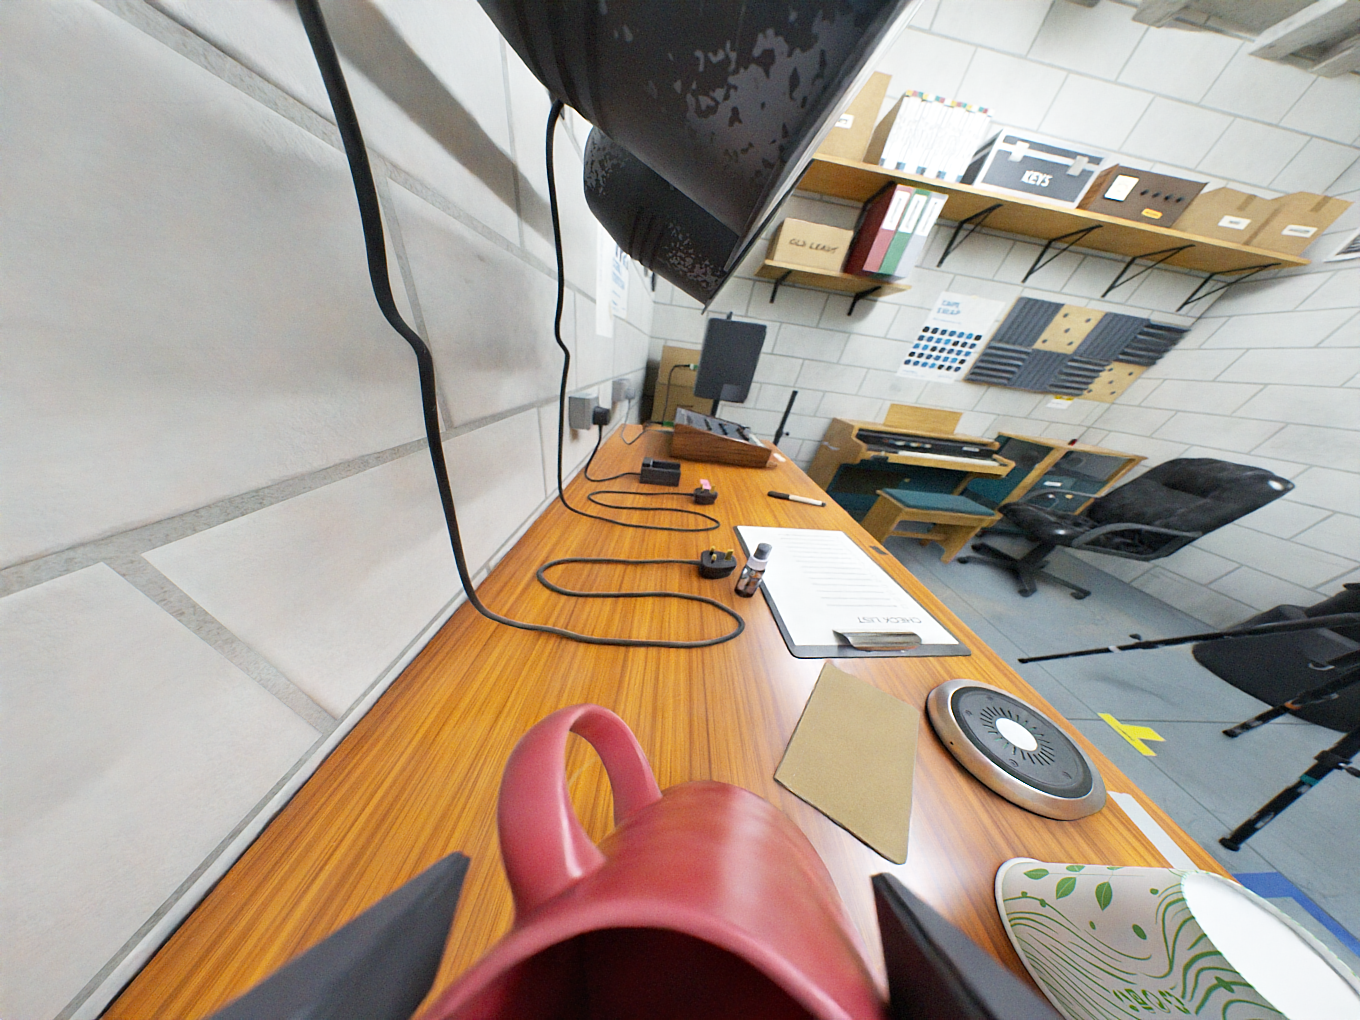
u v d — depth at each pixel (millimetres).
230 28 137
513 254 380
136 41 116
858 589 482
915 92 1320
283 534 187
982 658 391
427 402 194
